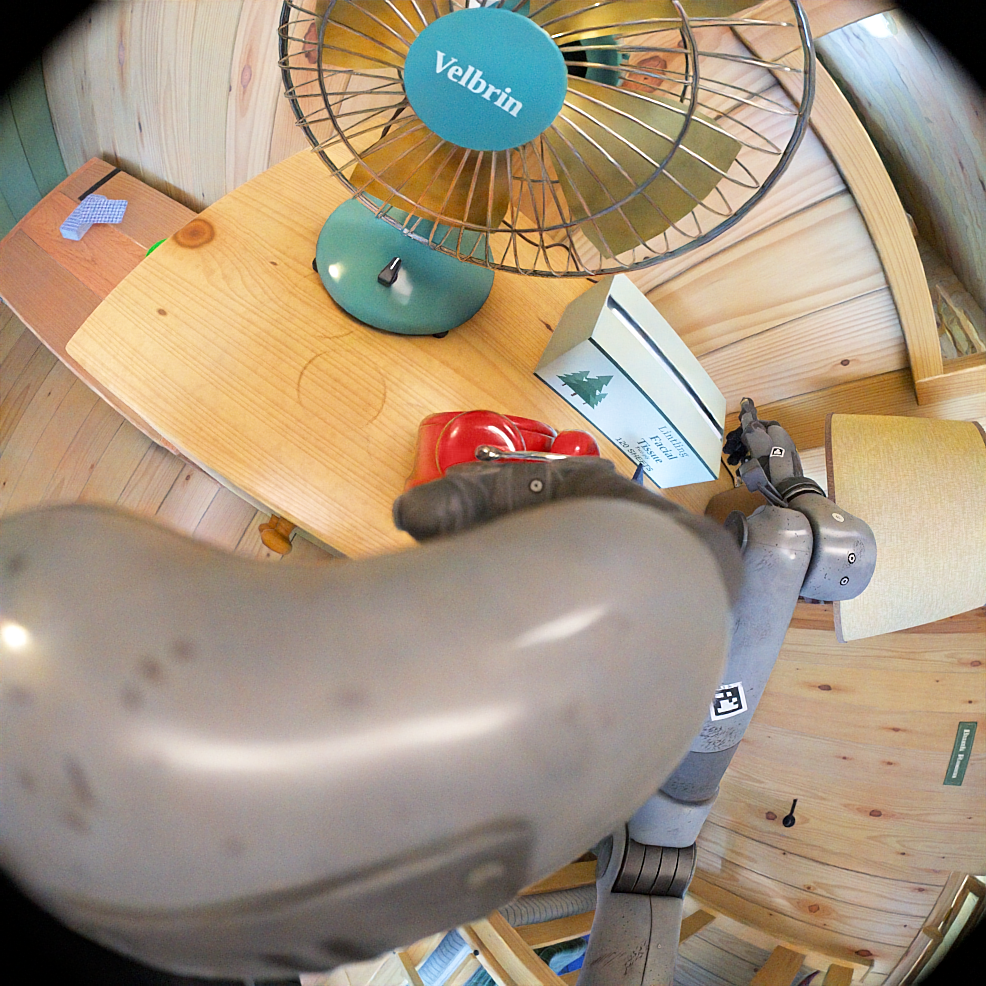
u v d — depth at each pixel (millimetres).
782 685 1076
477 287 298
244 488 217
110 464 709
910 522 201
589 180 138
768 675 212
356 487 257
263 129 330
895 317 238
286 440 234
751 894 677
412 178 163
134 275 167
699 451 348
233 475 213
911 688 620
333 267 236
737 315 387
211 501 881
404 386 283
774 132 169
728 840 936
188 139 334
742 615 219
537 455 158
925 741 477
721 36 104
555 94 81
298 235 242
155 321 182
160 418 186
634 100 99
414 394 287
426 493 77
